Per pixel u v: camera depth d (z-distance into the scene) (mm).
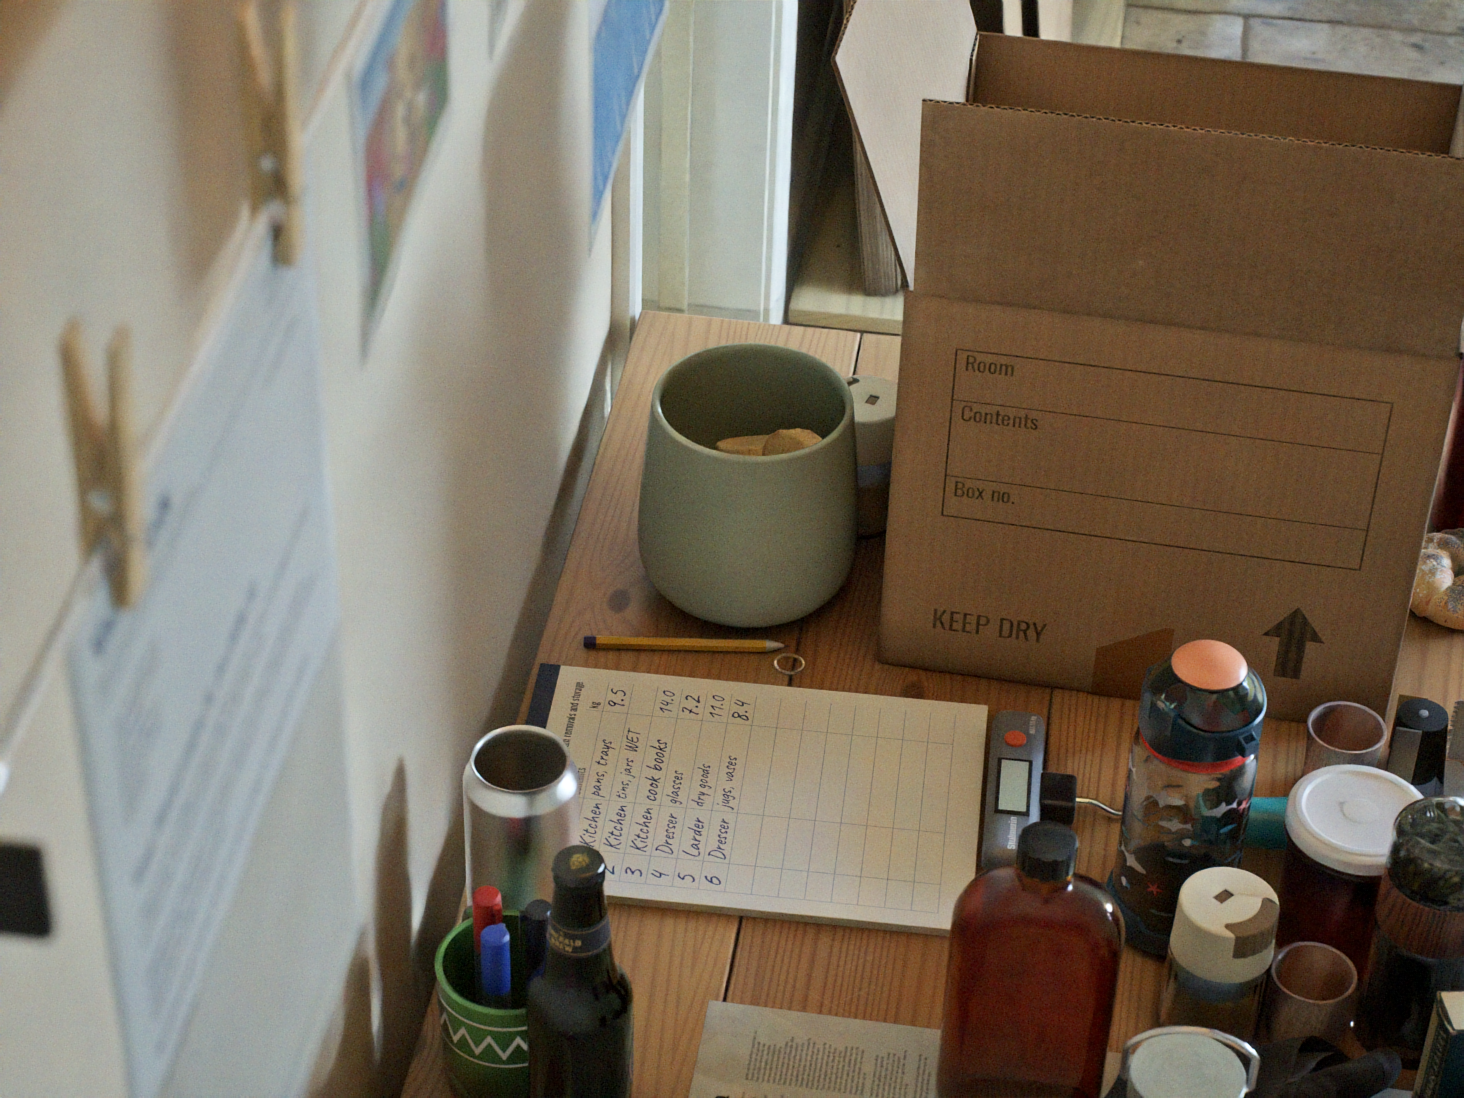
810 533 2106
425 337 1773
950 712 2105
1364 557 2019
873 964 1935
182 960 808
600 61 1304
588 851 1676
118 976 750
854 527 2151
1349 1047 1891
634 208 2408
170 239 1258
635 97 1425
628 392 2389
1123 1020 1904
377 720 1763
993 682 2140
